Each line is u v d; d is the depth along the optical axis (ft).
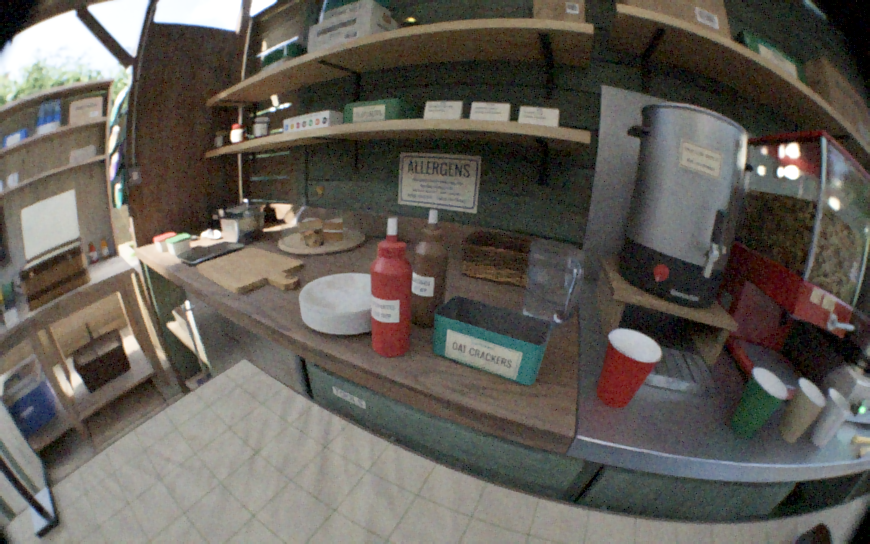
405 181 3.404
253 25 3.464
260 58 3.804
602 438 0.995
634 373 1.031
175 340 3.967
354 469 0.910
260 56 3.788
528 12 2.078
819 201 0.533
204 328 2.438
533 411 1.160
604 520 0.696
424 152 3.187
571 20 1.507
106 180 3.402
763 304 1.336
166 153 3.182
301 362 1.808
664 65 1.716
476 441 1.303
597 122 2.301
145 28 1.715
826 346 0.798
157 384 4.389
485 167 2.971
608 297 1.828
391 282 1.297
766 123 1.300
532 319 1.460
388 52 2.398
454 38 2.002
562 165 2.625
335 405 1.703
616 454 0.962
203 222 4.238
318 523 0.698
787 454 0.573
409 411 1.423
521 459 1.229
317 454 0.946
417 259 1.613
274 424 1.039
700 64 1.366
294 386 1.903
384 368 1.387
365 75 3.087
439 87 2.817
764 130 1.351
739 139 0.928
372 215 3.615
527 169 2.793
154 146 2.937
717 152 1.014
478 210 3.175
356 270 2.565
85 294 2.684
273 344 1.829
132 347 4.553
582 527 0.689
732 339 1.522
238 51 3.473
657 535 0.582
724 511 0.784
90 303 2.796
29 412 1.420
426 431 1.422
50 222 2.197
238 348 2.152
